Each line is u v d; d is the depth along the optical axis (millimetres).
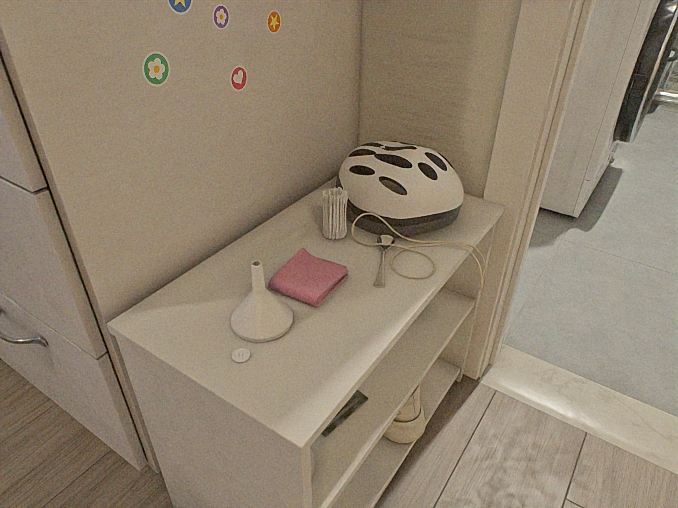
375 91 960
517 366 1184
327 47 844
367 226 811
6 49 459
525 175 856
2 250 687
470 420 1065
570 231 1684
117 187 598
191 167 683
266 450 555
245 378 563
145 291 689
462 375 1145
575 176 1656
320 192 923
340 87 916
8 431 1029
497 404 1099
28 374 960
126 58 553
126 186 608
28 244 618
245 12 671
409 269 733
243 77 707
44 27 474
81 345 690
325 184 949
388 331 627
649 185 1968
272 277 690
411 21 856
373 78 949
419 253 767
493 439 1028
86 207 573
